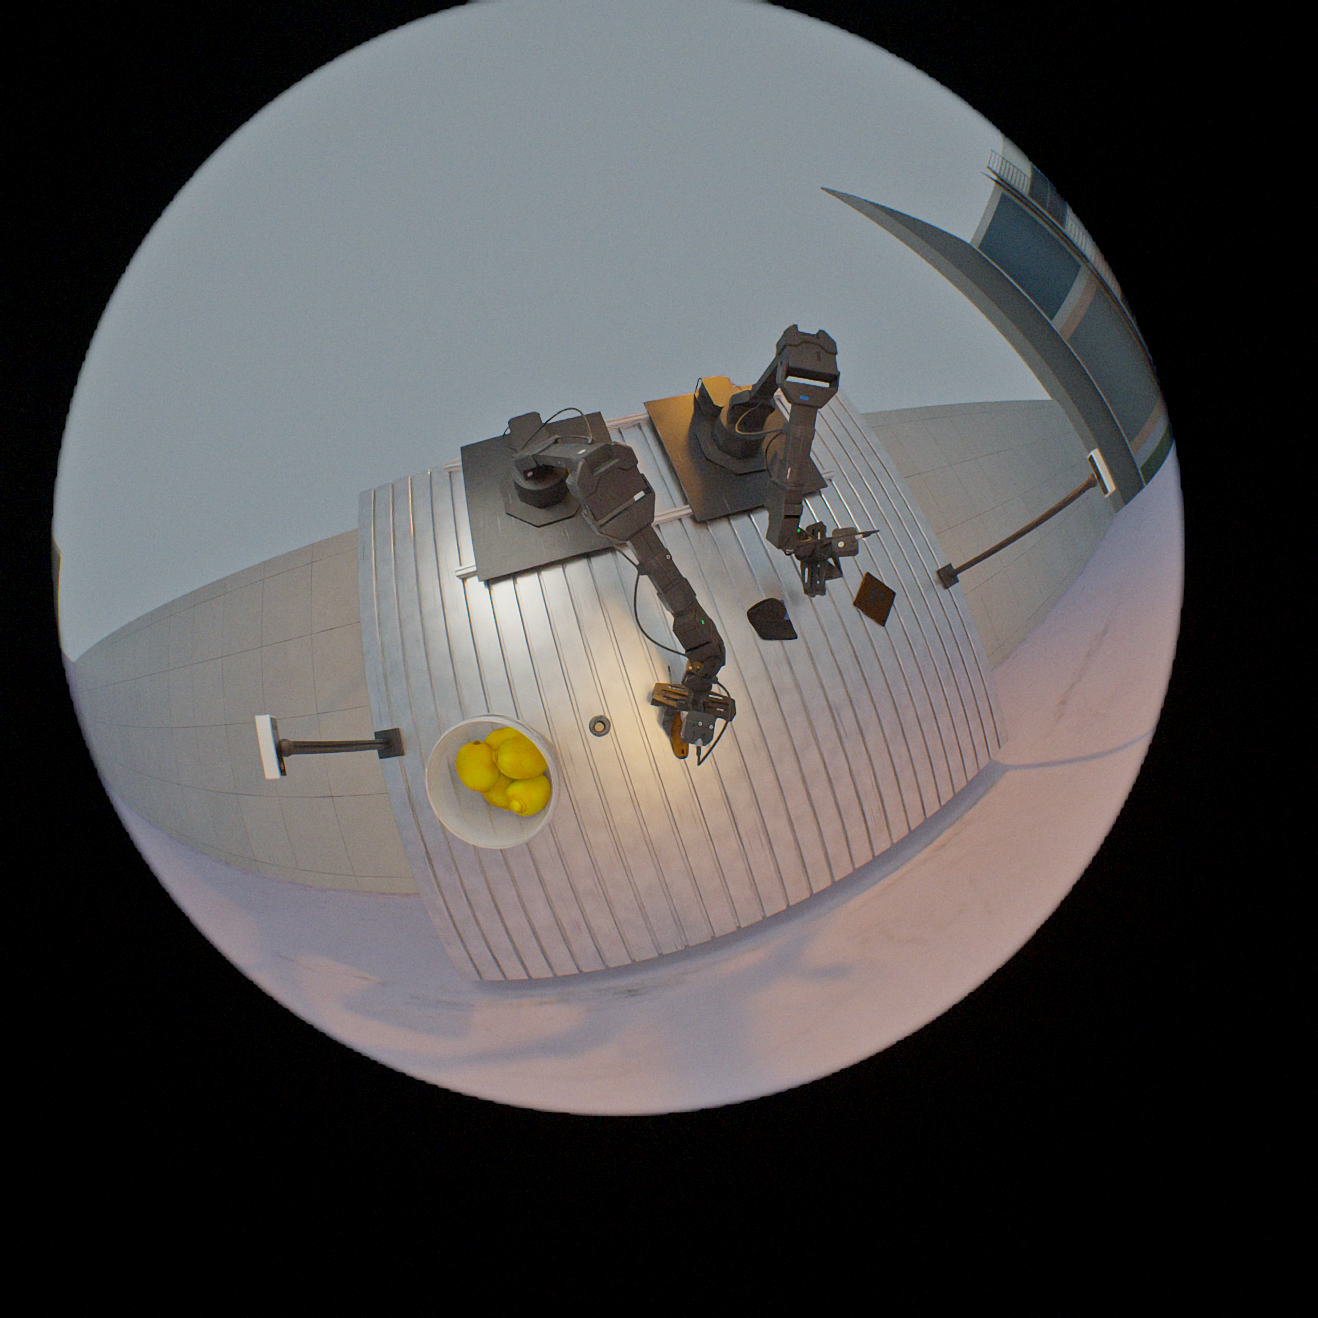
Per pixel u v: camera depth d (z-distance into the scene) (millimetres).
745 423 867
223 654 1453
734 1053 196
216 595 1587
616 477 521
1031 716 768
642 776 671
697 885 577
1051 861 184
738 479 907
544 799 564
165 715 1215
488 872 578
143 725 1117
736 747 703
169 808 914
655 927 537
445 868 573
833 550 623
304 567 1684
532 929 533
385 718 693
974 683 721
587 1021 360
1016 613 1626
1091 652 717
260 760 1256
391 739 666
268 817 1135
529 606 802
